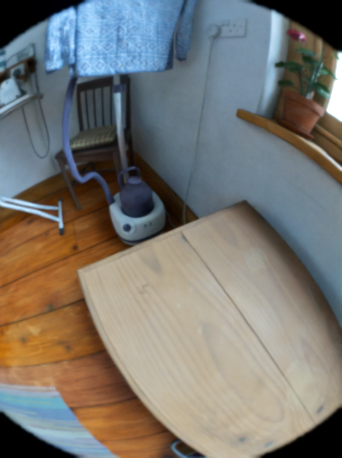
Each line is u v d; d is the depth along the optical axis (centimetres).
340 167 15.0
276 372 13.6
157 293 23.5
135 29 12.4
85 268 25.1
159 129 72.7
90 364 45.1
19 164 73.6
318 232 26.3
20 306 54.3
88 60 17.3
